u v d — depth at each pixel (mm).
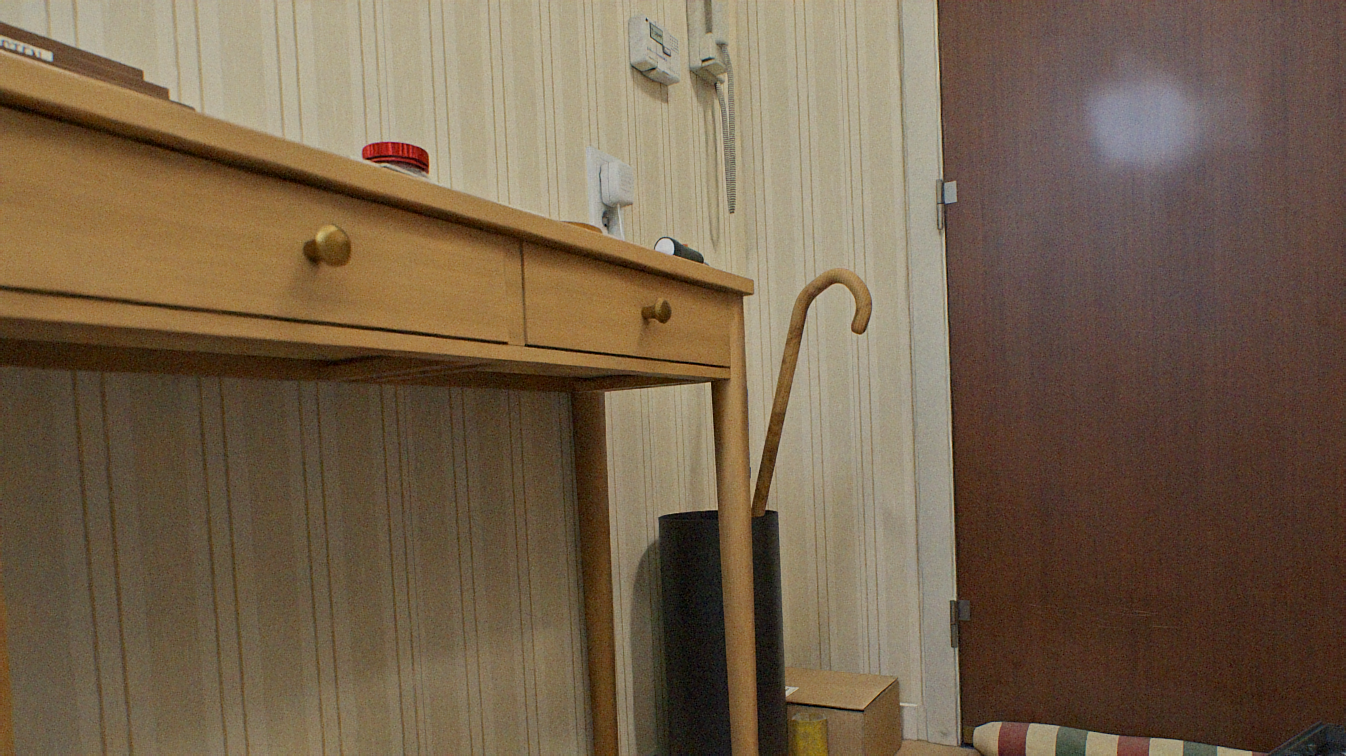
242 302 561
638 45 1431
